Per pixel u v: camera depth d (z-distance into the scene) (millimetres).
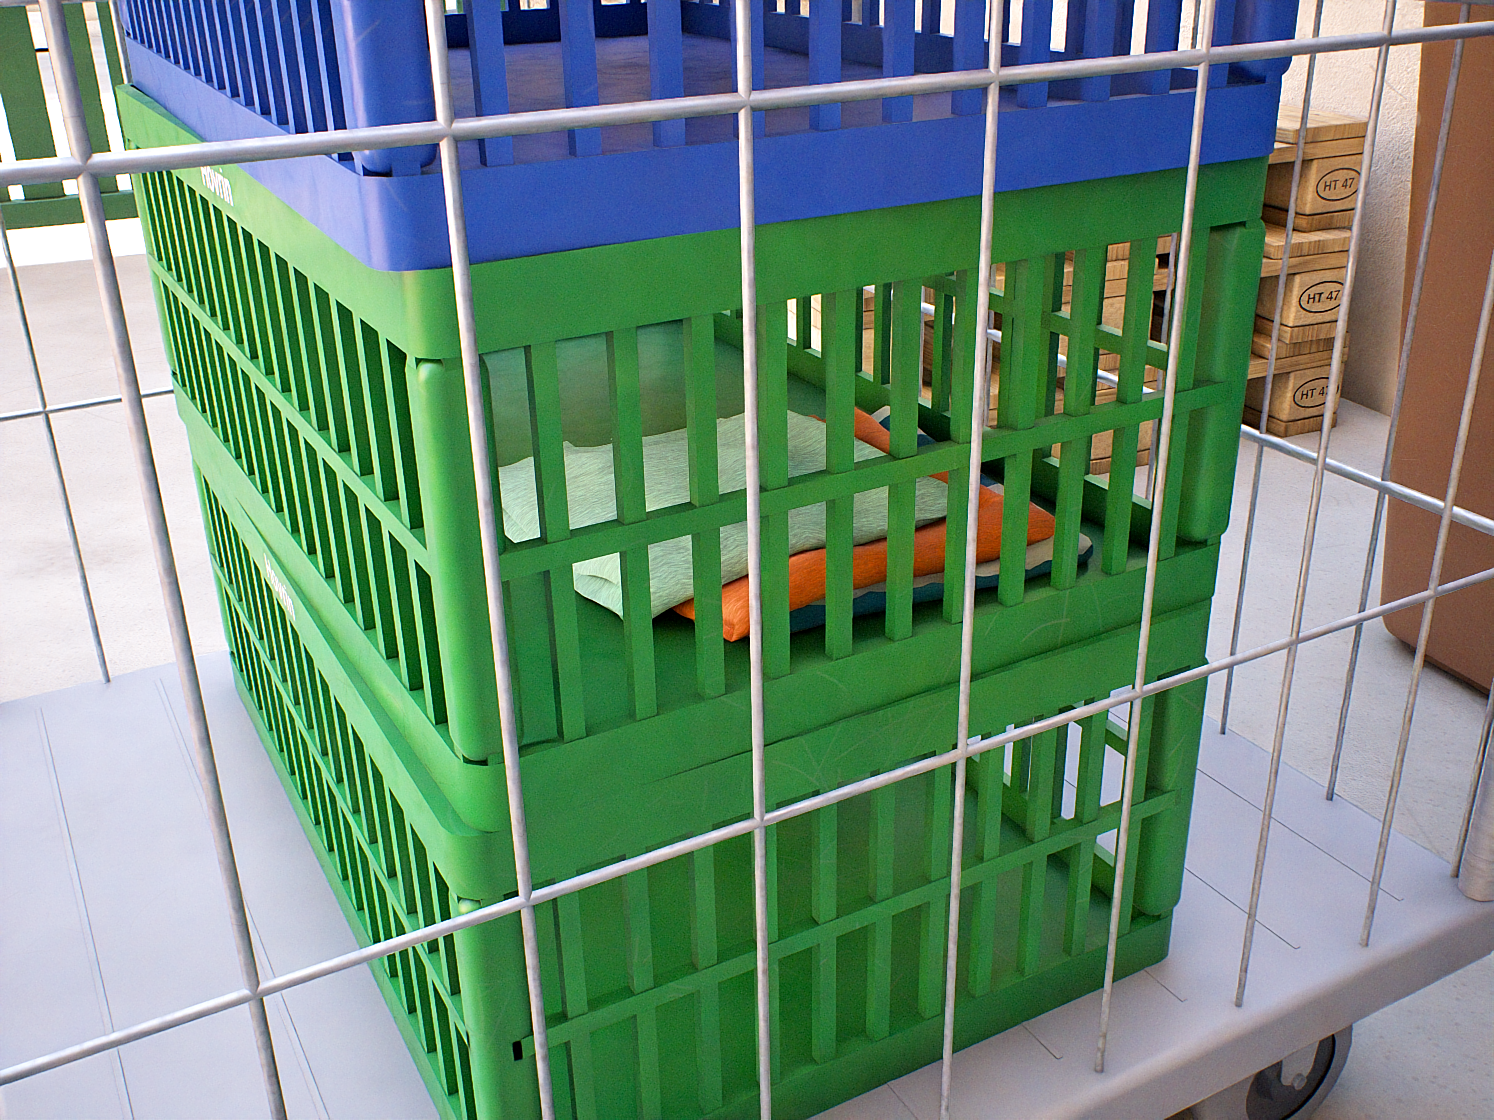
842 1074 725
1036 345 623
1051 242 605
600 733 579
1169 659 732
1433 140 1324
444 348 491
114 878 911
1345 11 2136
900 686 653
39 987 822
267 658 925
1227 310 674
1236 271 667
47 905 889
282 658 891
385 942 509
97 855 933
